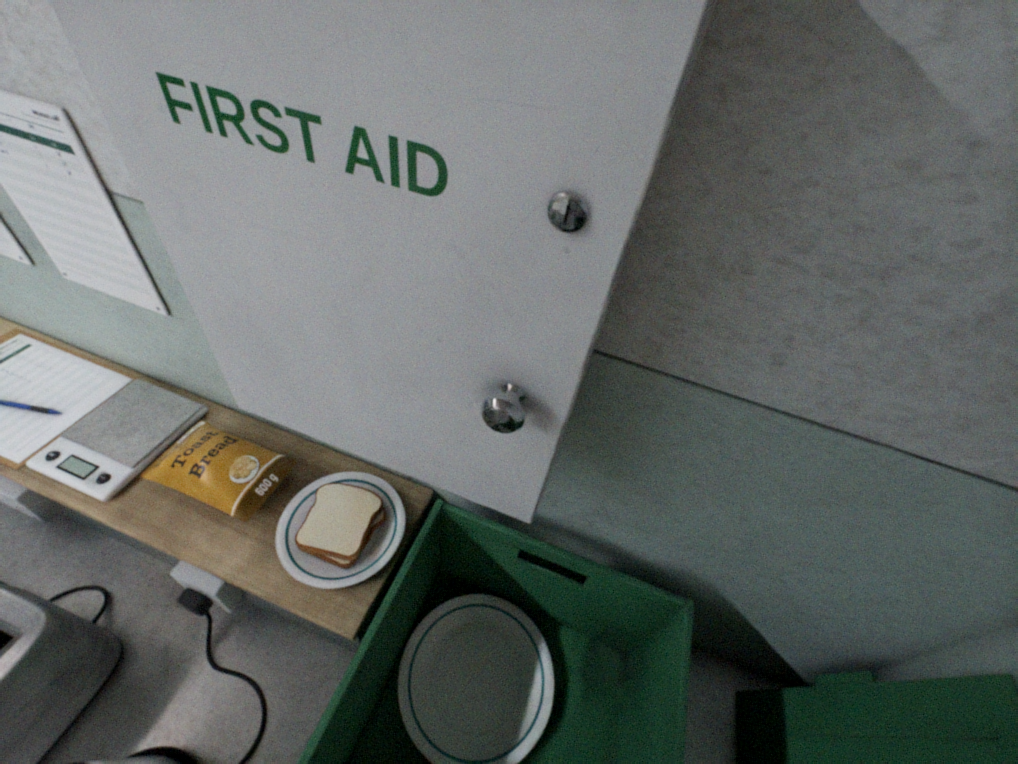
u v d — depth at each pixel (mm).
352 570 691
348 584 669
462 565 826
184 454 715
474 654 790
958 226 312
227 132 282
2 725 577
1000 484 431
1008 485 431
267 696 735
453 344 336
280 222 316
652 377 486
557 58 198
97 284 738
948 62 264
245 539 713
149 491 747
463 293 302
